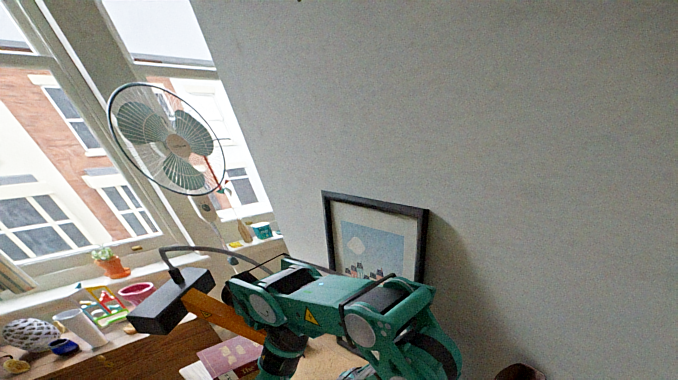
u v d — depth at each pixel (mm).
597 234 346
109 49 1231
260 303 310
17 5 1132
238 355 721
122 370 1329
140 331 316
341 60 421
